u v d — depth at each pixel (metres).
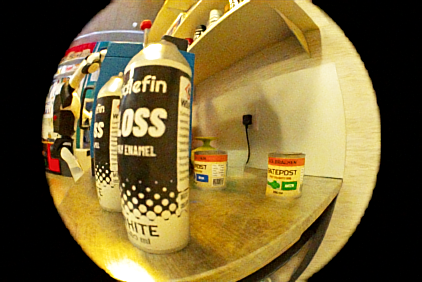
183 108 0.124
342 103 0.321
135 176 0.104
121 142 0.109
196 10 0.663
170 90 0.113
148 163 0.105
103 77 0.339
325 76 0.361
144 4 2.390
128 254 0.091
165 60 0.110
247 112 0.652
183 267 0.091
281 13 0.326
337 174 0.333
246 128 0.632
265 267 0.240
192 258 0.105
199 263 0.098
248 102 0.660
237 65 0.735
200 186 0.325
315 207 0.189
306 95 0.432
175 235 0.113
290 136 0.489
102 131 0.168
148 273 0.073
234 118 0.737
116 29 3.125
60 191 1.601
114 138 0.174
